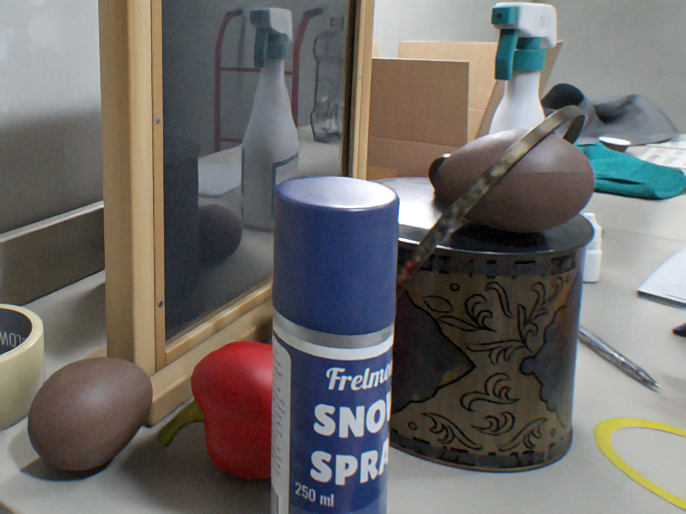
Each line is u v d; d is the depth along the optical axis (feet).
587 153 3.521
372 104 2.796
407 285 1.288
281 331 0.943
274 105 1.950
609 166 3.355
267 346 1.352
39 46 2.037
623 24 6.308
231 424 1.215
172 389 1.478
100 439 1.246
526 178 1.182
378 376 0.910
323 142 2.220
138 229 1.419
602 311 1.969
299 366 0.919
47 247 2.067
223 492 1.255
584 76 6.557
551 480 1.296
